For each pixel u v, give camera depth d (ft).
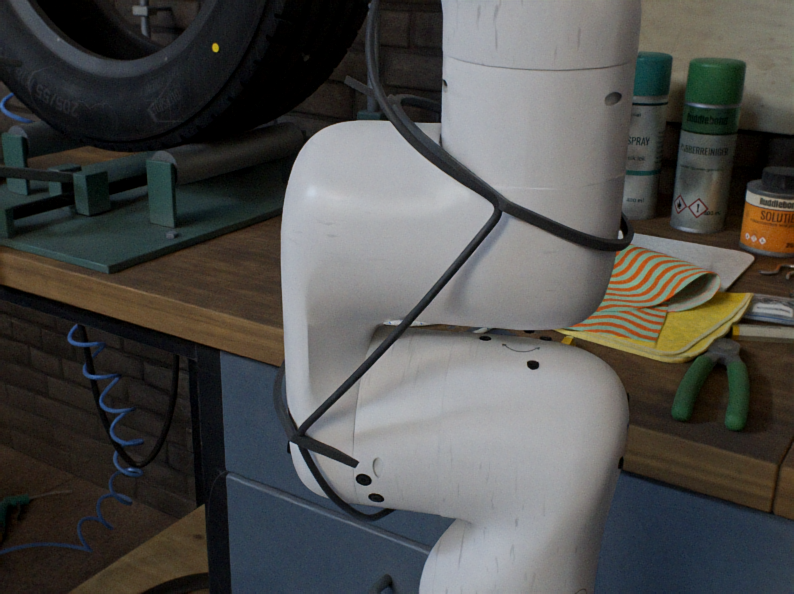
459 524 1.785
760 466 2.226
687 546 2.459
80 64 4.050
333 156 1.461
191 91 3.632
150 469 7.259
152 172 3.733
